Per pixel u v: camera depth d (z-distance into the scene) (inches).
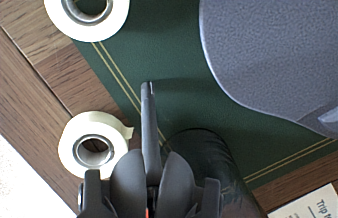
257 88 11.12
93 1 9.79
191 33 10.41
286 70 10.93
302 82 11.15
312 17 10.25
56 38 10.17
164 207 5.16
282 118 11.97
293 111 11.60
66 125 11.44
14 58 10.33
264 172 12.92
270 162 12.74
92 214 4.59
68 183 12.45
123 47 10.43
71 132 10.71
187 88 11.18
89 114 11.08
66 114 11.26
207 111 11.61
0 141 45.15
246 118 11.85
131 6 9.93
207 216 4.82
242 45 10.45
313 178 13.27
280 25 10.28
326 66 10.98
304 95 11.37
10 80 10.62
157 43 10.46
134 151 5.77
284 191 13.43
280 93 11.26
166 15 10.12
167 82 11.04
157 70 10.83
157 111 11.46
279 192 13.43
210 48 10.41
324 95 11.43
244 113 11.76
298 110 11.59
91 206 4.75
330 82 11.24
